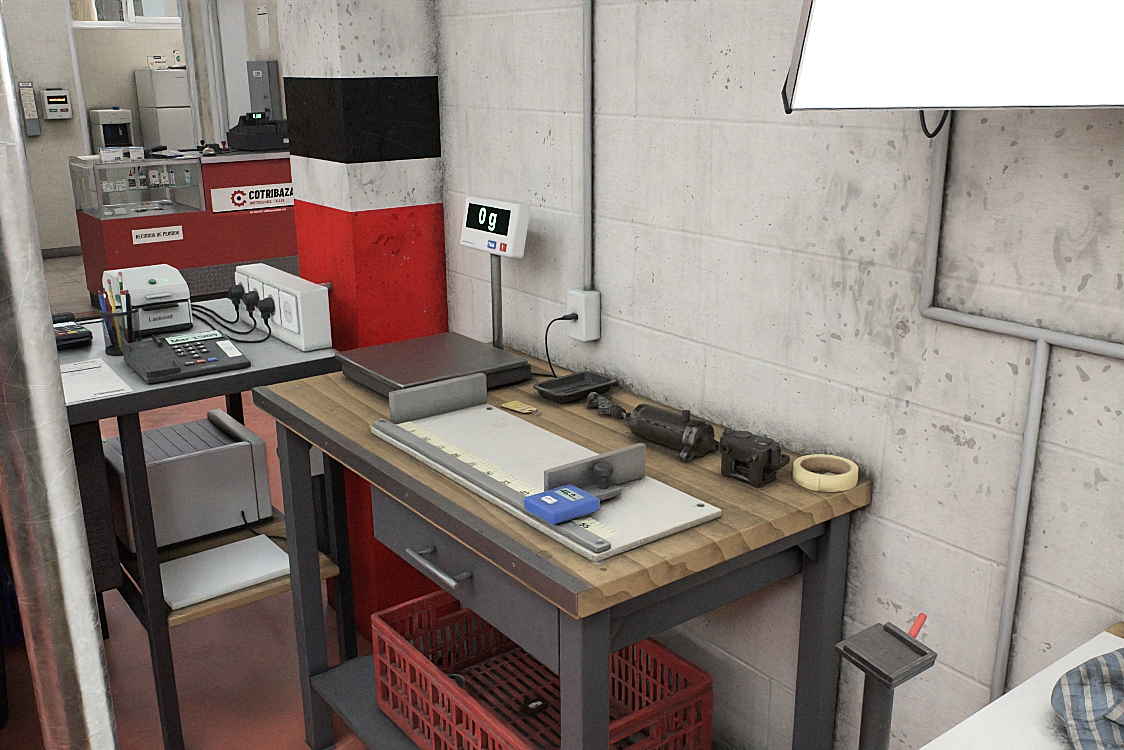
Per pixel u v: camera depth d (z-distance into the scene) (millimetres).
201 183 6493
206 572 2413
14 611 2802
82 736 314
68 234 8523
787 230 1703
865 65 1035
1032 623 1476
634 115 1948
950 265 1475
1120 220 1276
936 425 1543
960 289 1469
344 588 2503
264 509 2695
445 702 1938
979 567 1529
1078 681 1137
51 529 294
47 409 287
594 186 2082
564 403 2040
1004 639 1496
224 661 2738
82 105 8408
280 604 3023
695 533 1476
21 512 291
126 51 10817
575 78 2067
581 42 2032
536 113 2192
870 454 1651
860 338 1625
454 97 2437
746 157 1745
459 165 2475
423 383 2004
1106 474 1349
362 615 2827
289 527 2222
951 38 1011
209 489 2592
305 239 2665
